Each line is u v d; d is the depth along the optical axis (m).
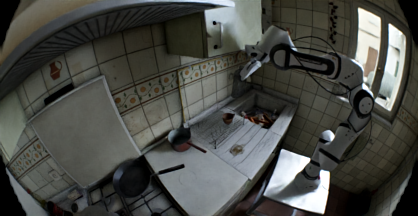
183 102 0.888
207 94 1.031
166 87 0.754
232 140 0.851
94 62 0.419
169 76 0.742
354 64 0.263
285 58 0.390
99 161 0.522
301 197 0.541
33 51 0.058
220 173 0.634
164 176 0.622
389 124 0.320
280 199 0.574
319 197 0.490
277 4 0.862
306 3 0.670
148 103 0.704
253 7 0.556
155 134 0.807
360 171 0.633
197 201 0.503
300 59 0.367
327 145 0.444
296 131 1.264
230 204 0.602
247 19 0.557
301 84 1.049
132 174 0.610
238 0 0.467
